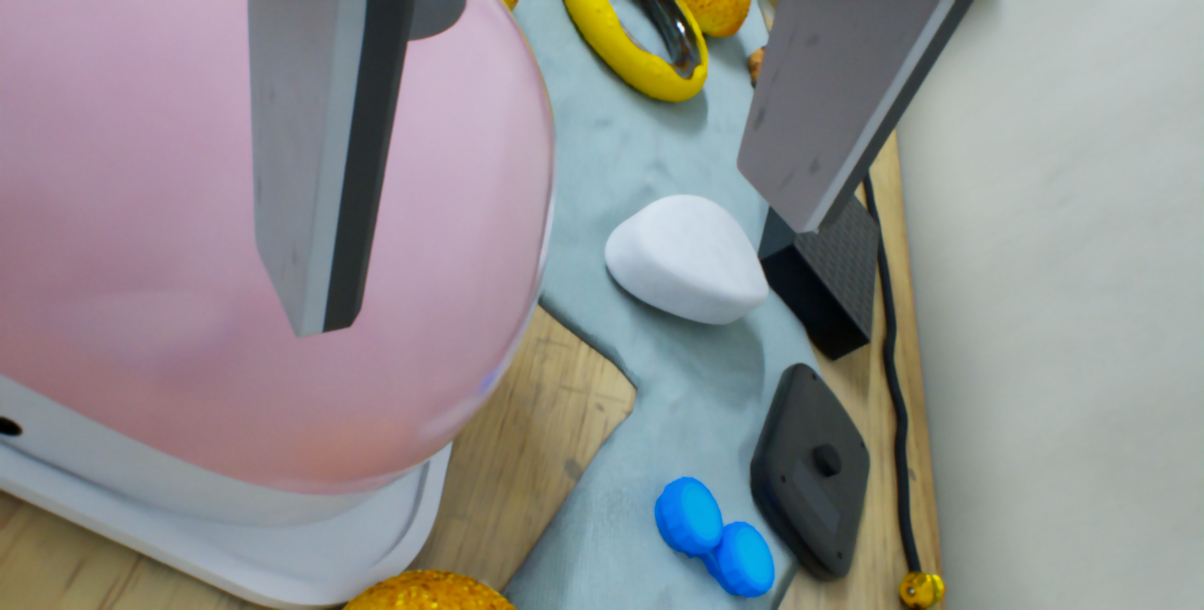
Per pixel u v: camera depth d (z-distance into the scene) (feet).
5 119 0.631
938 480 1.968
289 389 0.752
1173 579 1.520
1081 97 2.385
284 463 0.806
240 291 0.705
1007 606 1.691
